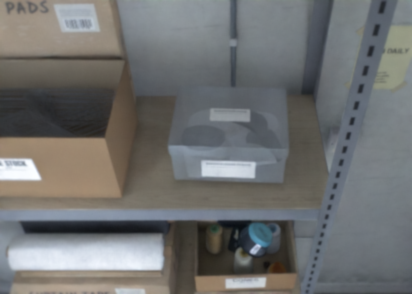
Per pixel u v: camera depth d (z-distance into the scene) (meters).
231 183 1.090
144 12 1.162
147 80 1.323
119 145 1.041
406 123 1.436
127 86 1.115
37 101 1.172
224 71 1.296
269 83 1.326
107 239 1.363
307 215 1.052
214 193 1.071
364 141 1.498
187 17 1.171
